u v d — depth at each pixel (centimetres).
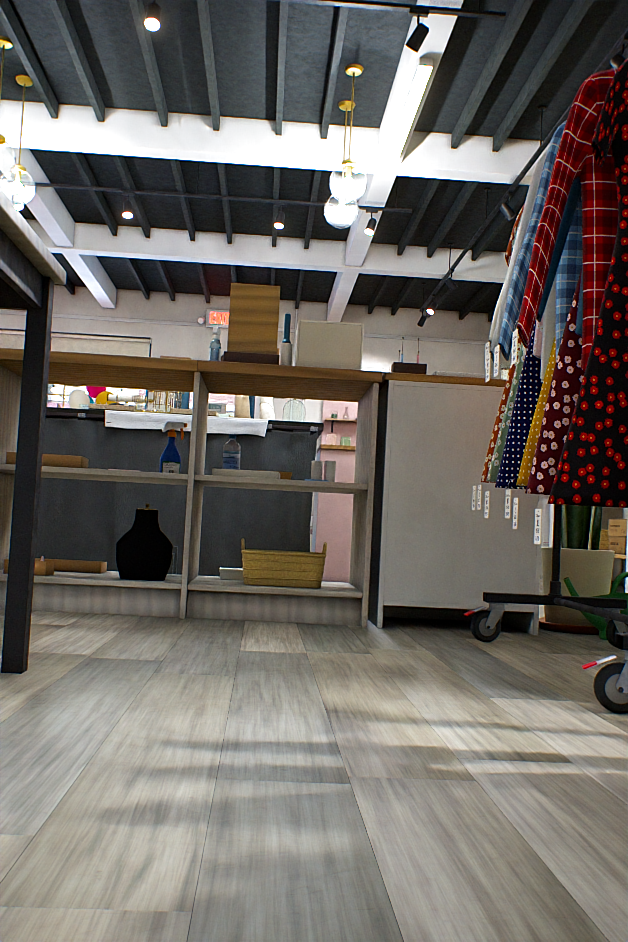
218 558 477.2
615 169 199.6
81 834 96.5
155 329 1058.7
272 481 314.8
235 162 605.0
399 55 505.3
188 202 753.0
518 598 289.2
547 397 236.5
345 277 876.4
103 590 312.9
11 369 332.1
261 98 565.1
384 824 105.0
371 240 831.9
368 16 468.5
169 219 802.8
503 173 601.5
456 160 600.2
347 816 107.2
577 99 207.1
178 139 590.3
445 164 599.6
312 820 105.0
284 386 338.7
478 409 320.0
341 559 565.0
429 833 102.6
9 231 164.5
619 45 428.8
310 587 321.3
